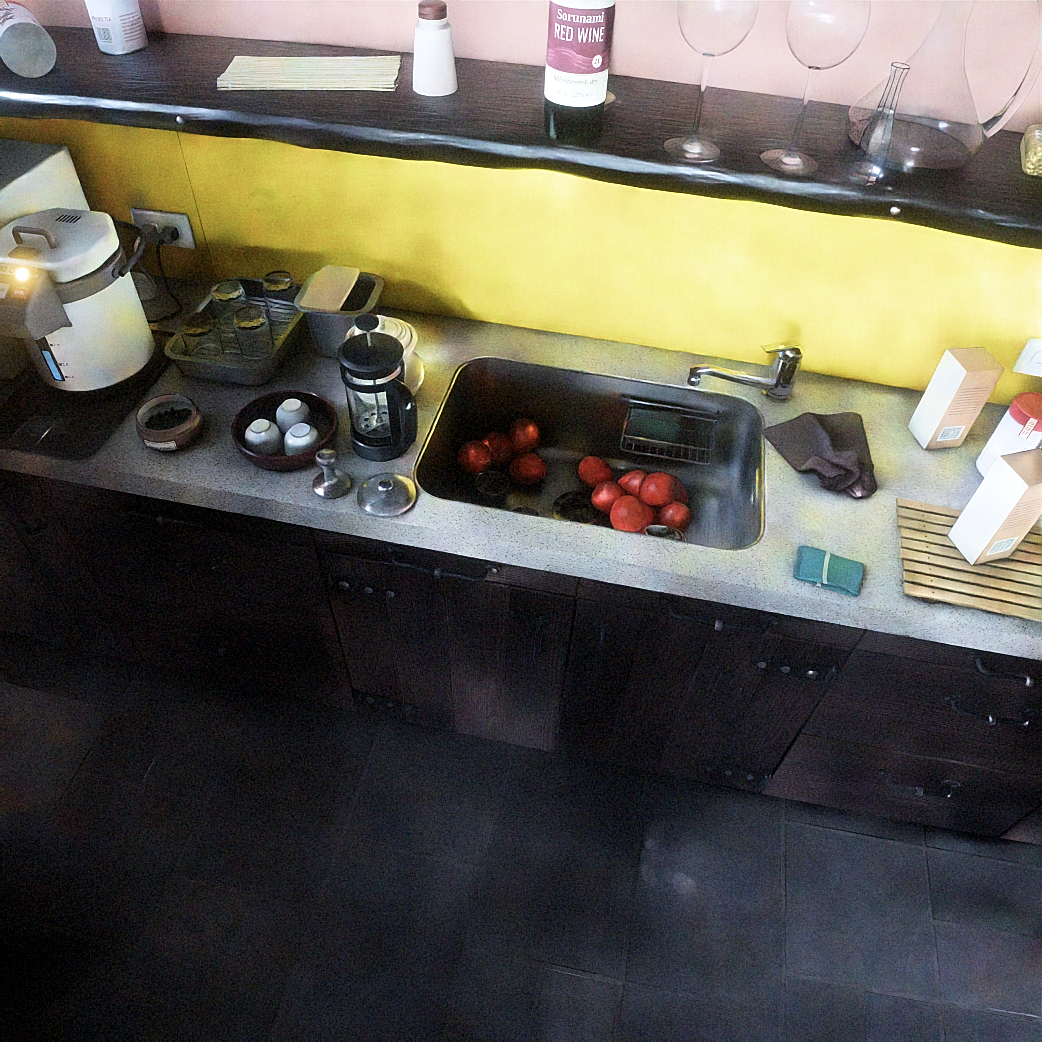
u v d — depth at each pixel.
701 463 1.396
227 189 1.396
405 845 1.581
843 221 1.220
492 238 1.368
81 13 1.212
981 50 1.013
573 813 1.640
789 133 1.017
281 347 1.370
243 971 1.410
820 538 1.163
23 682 1.784
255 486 1.188
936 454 1.299
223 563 1.364
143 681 1.802
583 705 1.470
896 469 1.270
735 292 1.349
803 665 1.235
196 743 1.707
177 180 1.402
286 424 1.249
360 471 1.218
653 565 1.116
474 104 1.036
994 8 0.975
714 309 1.382
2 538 1.464
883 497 1.226
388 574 1.287
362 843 1.579
